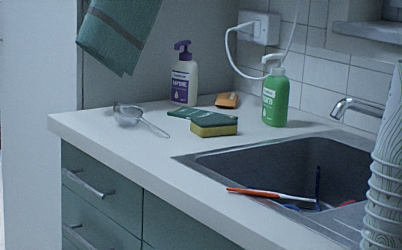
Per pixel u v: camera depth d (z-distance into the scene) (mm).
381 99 1635
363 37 1639
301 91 1853
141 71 1918
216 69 2050
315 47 1789
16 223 2362
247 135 1634
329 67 1758
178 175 1367
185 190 1292
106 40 1723
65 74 1876
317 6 1764
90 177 1687
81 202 1750
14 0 2109
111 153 1505
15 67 2176
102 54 1726
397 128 746
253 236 1131
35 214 2202
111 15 1717
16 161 2281
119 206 1581
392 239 770
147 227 1487
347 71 1710
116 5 1719
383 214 771
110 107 1850
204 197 1261
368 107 1433
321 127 1713
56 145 1991
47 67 1970
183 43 1824
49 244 2137
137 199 1507
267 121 1714
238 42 2055
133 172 1435
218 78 2063
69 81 1861
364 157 1538
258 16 1890
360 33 1644
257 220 1169
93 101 1867
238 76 2076
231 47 2056
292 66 1869
